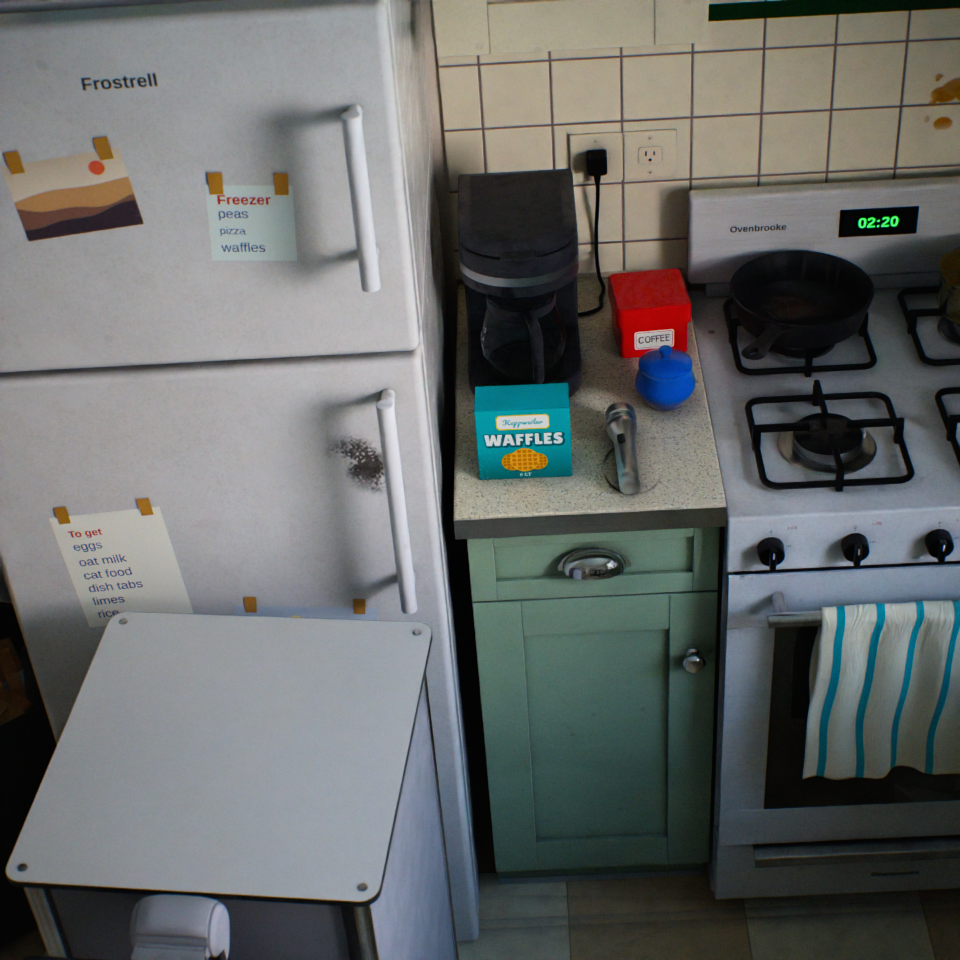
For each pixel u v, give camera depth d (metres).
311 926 1.938
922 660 2.411
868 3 2.523
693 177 2.702
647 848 2.817
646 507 2.332
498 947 2.865
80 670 2.428
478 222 2.403
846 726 2.488
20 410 2.145
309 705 2.117
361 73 1.867
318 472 2.210
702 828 2.787
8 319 2.061
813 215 2.681
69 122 1.900
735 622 2.448
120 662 2.198
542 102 2.620
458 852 2.681
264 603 2.351
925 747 2.513
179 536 2.275
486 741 2.655
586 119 2.638
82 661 2.417
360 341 2.085
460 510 2.349
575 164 2.679
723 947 2.839
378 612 2.363
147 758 2.062
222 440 2.177
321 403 2.142
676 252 2.787
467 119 2.637
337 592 2.339
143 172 1.940
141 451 2.186
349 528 2.269
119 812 1.997
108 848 1.955
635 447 2.439
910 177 2.705
